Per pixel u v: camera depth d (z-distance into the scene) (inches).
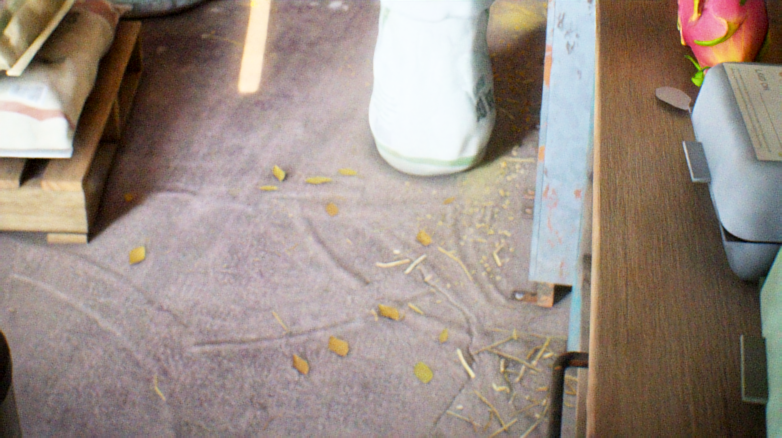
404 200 92.16
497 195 93.10
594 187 27.95
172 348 73.84
